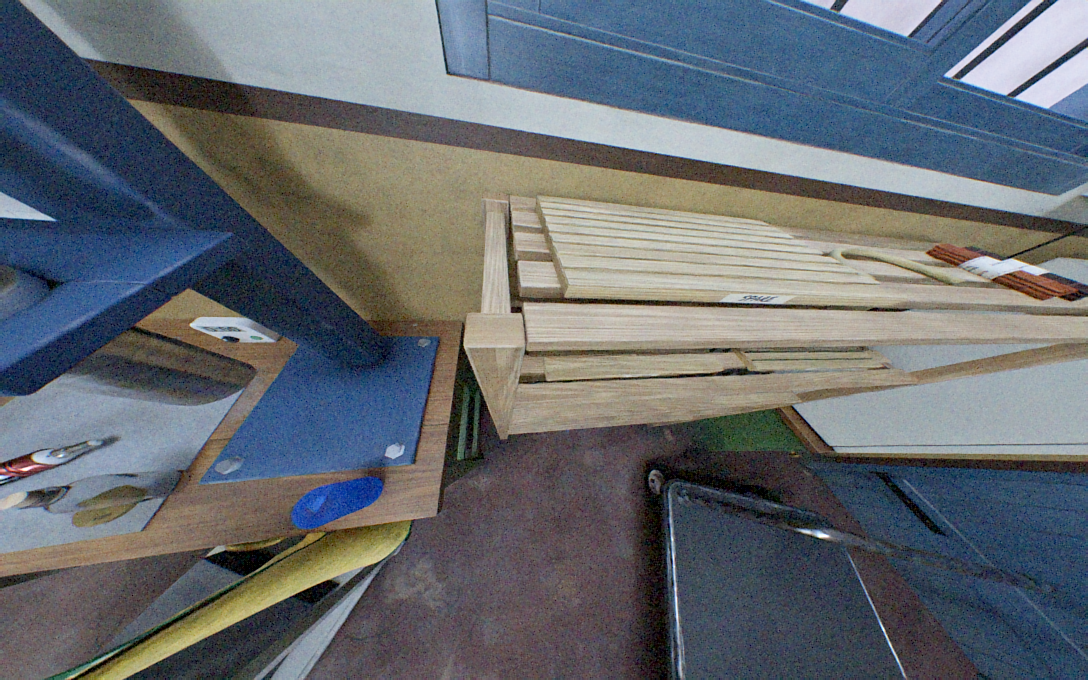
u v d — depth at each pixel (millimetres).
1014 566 723
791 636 601
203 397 170
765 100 208
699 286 148
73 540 227
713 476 1105
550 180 255
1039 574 689
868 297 175
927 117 233
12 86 97
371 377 374
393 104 190
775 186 283
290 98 182
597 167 247
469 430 1094
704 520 750
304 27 153
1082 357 305
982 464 760
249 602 175
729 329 142
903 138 247
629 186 268
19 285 99
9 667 567
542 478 1000
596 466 1063
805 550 732
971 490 787
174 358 148
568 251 156
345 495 238
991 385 474
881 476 964
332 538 253
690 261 174
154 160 137
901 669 589
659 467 983
